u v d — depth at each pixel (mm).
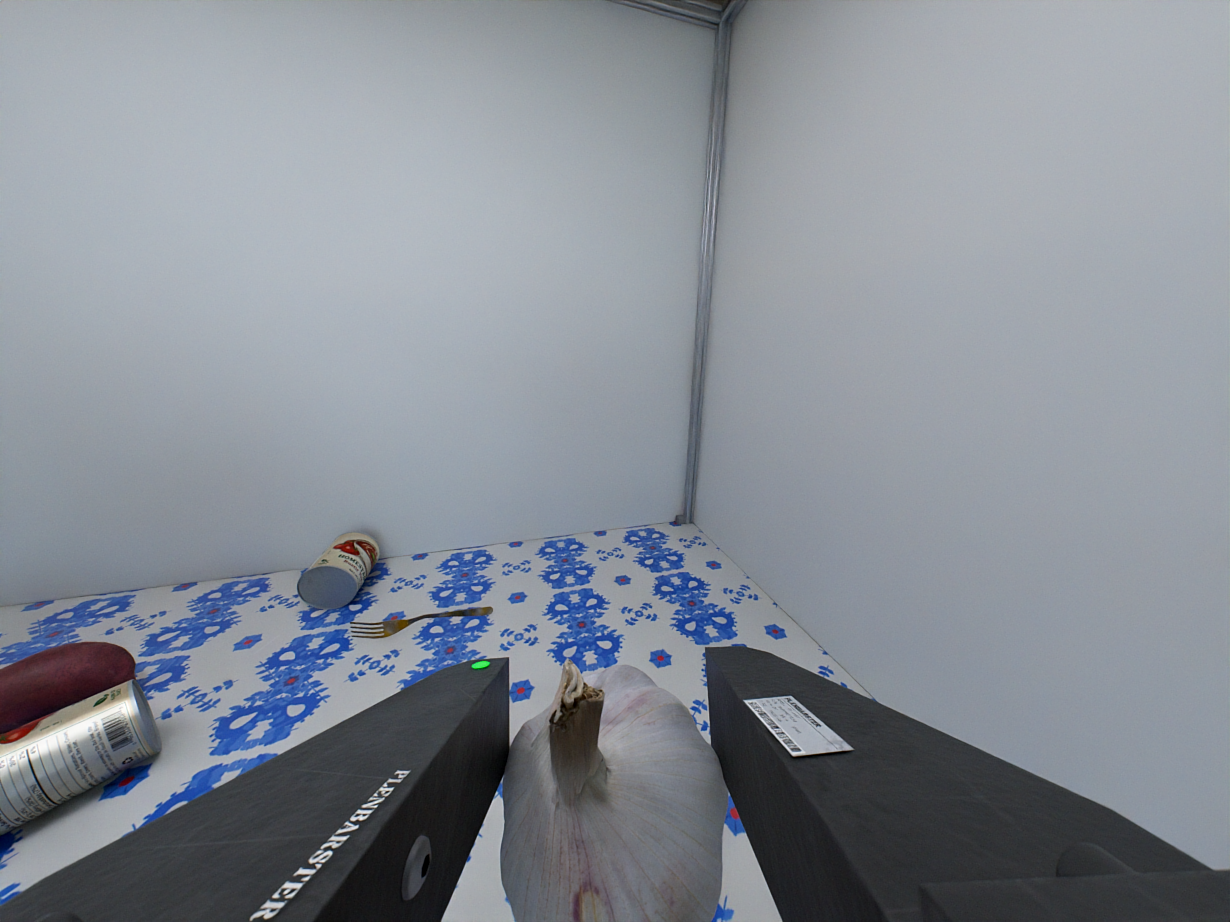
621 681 99
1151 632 246
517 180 612
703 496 839
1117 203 246
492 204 612
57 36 442
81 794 348
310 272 574
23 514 565
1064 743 291
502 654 513
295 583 658
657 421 813
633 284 712
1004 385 310
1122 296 247
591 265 682
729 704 78
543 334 694
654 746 81
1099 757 273
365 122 540
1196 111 215
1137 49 233
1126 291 245
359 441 663
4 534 566
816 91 465
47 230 486
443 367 664
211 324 560
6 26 430
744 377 656
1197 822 234
